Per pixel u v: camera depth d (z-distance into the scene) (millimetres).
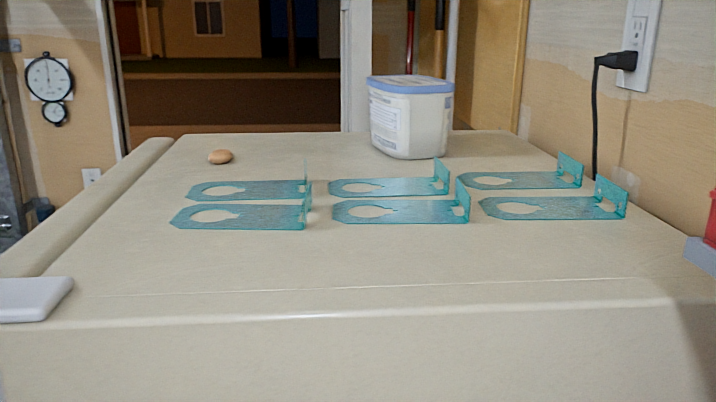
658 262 525
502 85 1215
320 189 739
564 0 954
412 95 847
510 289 473
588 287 477
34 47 2064
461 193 652
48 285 451
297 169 833
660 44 697
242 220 623
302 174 807
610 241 573
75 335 424
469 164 863
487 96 1319
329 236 584
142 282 483
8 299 429
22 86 2103
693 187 643
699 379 484
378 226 611
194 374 443
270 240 573
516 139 1035
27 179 2214
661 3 692
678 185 669
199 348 436
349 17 1372
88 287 474
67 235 601
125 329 425
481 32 1354
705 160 623
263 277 493
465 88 1503
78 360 430
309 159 890
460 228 607
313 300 454
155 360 436
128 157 914
